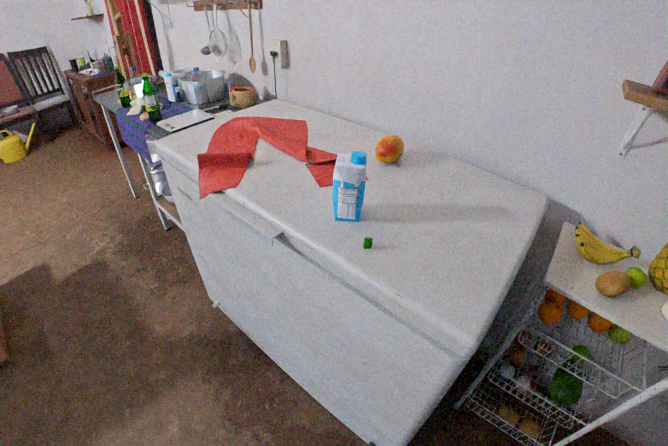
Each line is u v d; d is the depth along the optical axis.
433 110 1.036
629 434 1.028
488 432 1.148
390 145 0.857
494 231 0.683
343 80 1.221
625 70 0.608
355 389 0.887
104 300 1.617
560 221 0.912
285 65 1.369
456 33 0.851
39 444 1.024
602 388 1.038
